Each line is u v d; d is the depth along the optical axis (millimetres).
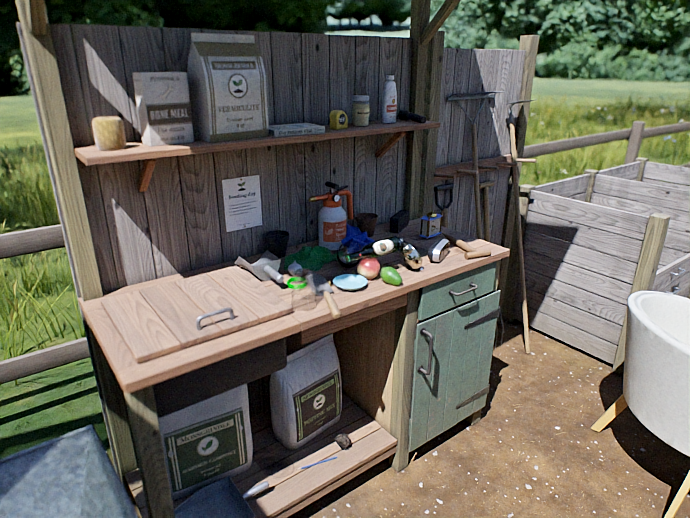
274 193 1932
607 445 2233
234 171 1802
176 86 1479
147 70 1527
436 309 1864
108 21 23228
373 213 2189
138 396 1247
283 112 1850
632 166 3730
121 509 1177
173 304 1513
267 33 1722
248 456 1832
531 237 3014
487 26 45617
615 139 5027
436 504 1934
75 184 1465
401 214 2243
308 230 2086
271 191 1921
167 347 1289
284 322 1461
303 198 2022
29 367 2278
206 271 1808
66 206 1468
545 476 2066
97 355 1659
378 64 2048
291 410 1879
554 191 3160
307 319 1478
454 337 1992
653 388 1816
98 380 1728
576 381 2677
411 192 2336
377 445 1993
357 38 1949
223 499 1744
